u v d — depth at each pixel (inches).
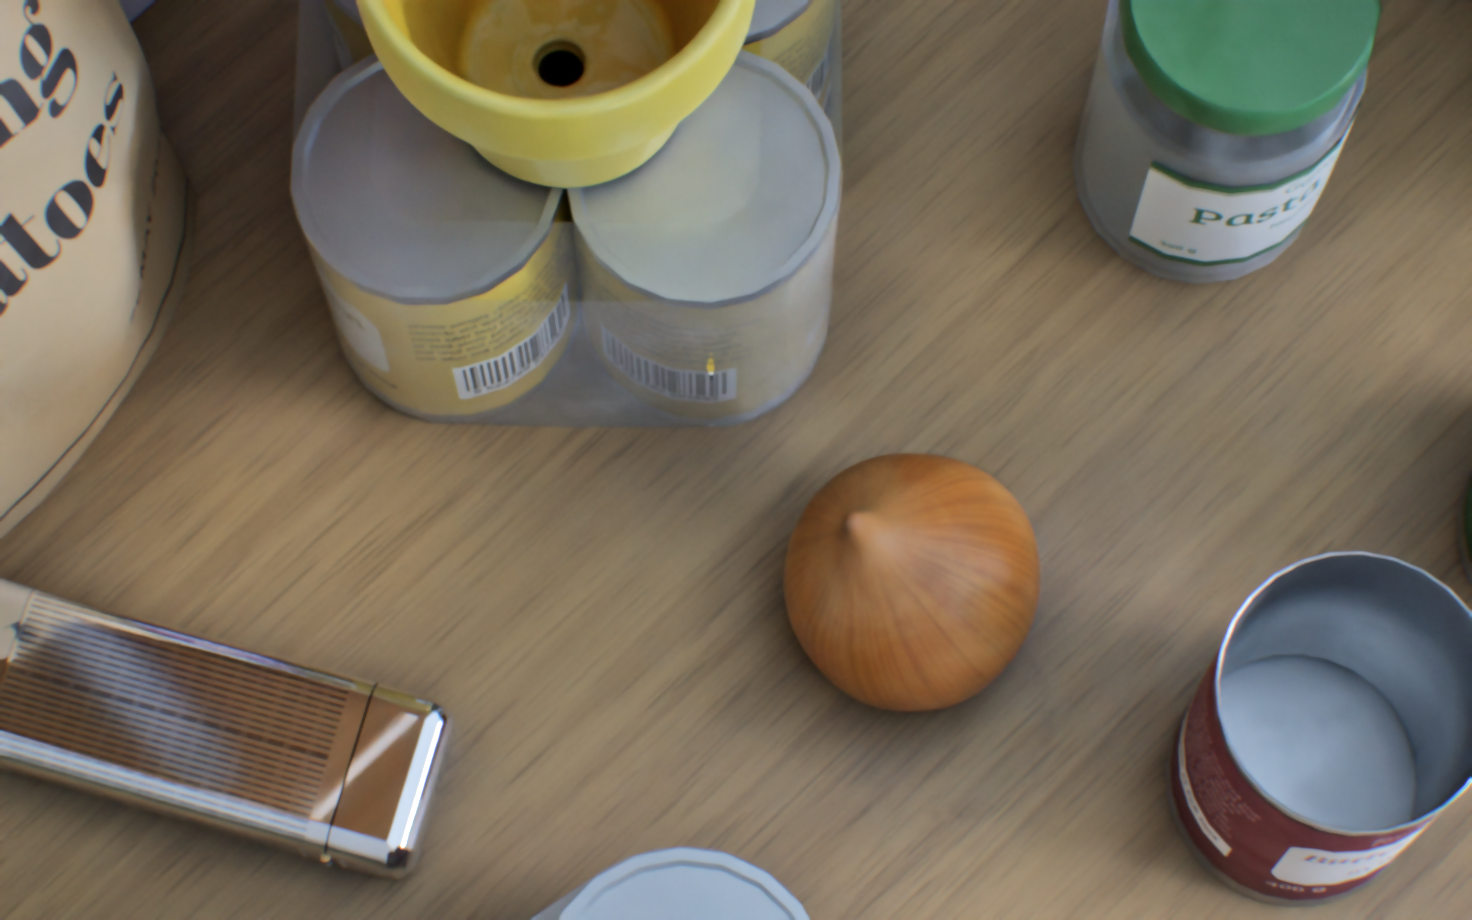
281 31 42.27
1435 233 41.39
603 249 36.73
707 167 37.15
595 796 39.40
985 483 38.51
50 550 40.31
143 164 38.73
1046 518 40.36
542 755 39.55
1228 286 41.20
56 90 35.21
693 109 34.36
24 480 39.75
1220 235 39.49
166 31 42.28
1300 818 34.91
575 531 40.34
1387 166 41.65
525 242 36.76
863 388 40.85
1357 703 39.59
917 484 38.13
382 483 40.53
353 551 40.29
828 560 37.95
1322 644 39.04
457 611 40.06
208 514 40.43
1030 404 40.78
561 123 33.26
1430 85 41.97
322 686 38.79
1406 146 41.73
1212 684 35.83
